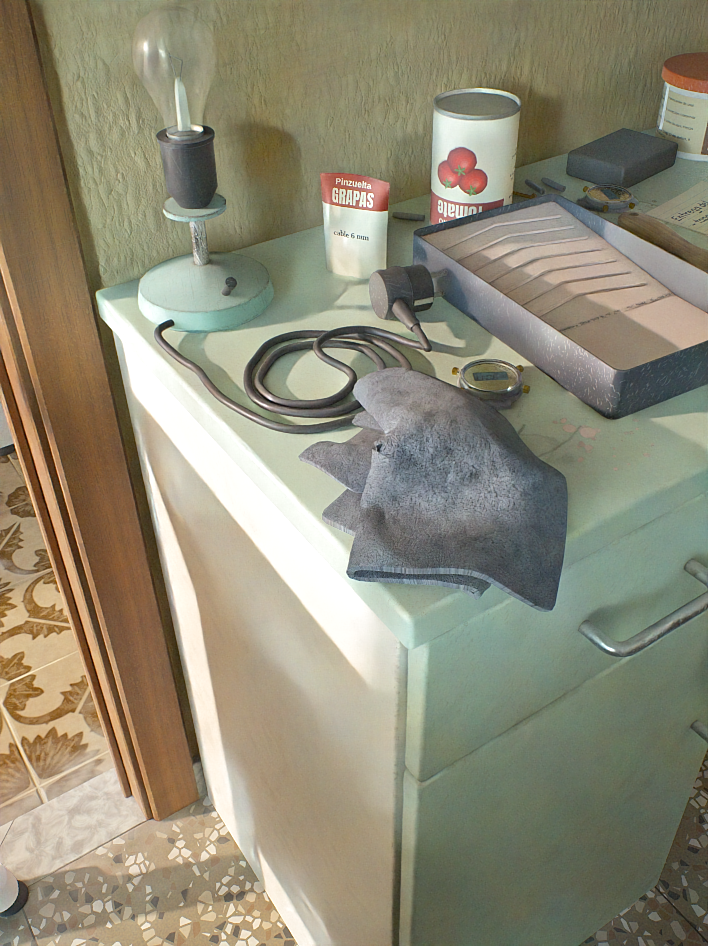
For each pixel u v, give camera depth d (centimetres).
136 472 92.5
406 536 51.9
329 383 66.6
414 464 52.8
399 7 81.7
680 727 82.6
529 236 77.9
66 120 71.1
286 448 60.8
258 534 67.4
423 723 56.1
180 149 66.7
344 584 57.0
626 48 99.2
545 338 65.2
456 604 50.6
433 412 54.9
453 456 52.9
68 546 92.5
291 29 77.3
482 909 78.8
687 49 104.4
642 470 58.3
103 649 102.5
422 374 61.5
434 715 56.2
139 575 98.1
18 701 139.4
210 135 67.5
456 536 51.6
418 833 63.8
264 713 84.6
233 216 83.5
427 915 72.6
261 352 69.0
